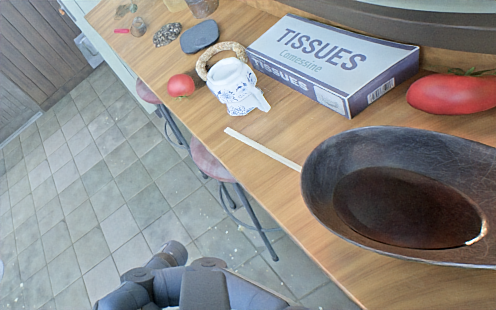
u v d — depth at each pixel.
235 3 0.917
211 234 1.536
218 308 0.093
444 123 0.511
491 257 0.401
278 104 0.670
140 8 1.199
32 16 2.522
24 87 2.814
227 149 0.678
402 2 0.528
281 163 0.600
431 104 0.494
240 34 0.840
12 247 2.246
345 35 0.603
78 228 2.007
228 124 0.710
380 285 0.447
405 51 0.533
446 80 0.485
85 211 2.050
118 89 2.562
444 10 0.502
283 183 0.579
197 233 1.575
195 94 0.811
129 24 1.180
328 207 0.495
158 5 1.140
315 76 0.591
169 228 1.670
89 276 1.779
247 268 1.374
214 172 1.036
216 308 0.094
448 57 0.523
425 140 0.453
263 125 0.663
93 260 1.820
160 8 1.122
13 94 2.902
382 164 0.495
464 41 0.493
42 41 2.648
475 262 0.396
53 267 1.951
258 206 1.487
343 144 0.504
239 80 0.642
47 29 2.608
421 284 0.436
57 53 2.740
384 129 0.472
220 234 1.513
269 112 0.671
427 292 0.432
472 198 0.442
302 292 1.230
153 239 1.686
